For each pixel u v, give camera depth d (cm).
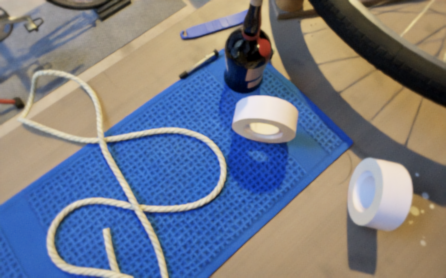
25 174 35.8
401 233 32.7
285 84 39.5
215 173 35.1
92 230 32.9
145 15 158.3
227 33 43.1
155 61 41.5
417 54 28.9
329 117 37.9
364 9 31.5
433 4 44.5
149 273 31.3
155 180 35.0
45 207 34.0
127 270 31.4
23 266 31.7
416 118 37.7
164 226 33.0
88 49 150.6
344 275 31.2
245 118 30.0
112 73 40.9
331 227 33.0
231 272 31.5
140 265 31.6
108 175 35.3
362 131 37.2
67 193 34.6
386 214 26.7
